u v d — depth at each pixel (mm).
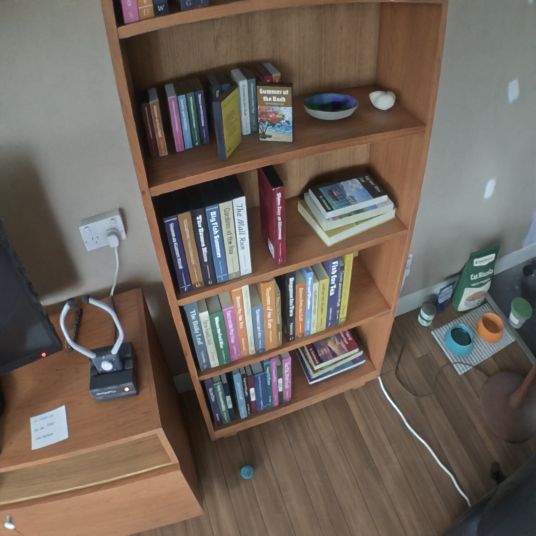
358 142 821
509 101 1221
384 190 1114
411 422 1397
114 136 886
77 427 823
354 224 1016
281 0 597
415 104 868
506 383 1418
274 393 1317
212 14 577
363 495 1237
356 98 947
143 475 922
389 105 884
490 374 1493
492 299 1748
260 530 1181
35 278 1024
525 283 1802
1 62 678
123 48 650
